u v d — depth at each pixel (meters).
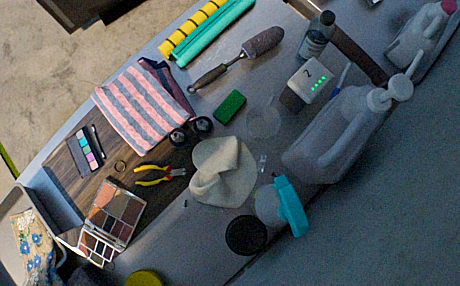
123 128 0.645
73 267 0.652
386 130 0.623
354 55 0.863
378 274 0.256
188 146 0.696
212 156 0.689
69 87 1.605
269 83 0.721
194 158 0.691
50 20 1.673
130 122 0.644
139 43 1.644
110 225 0.658
